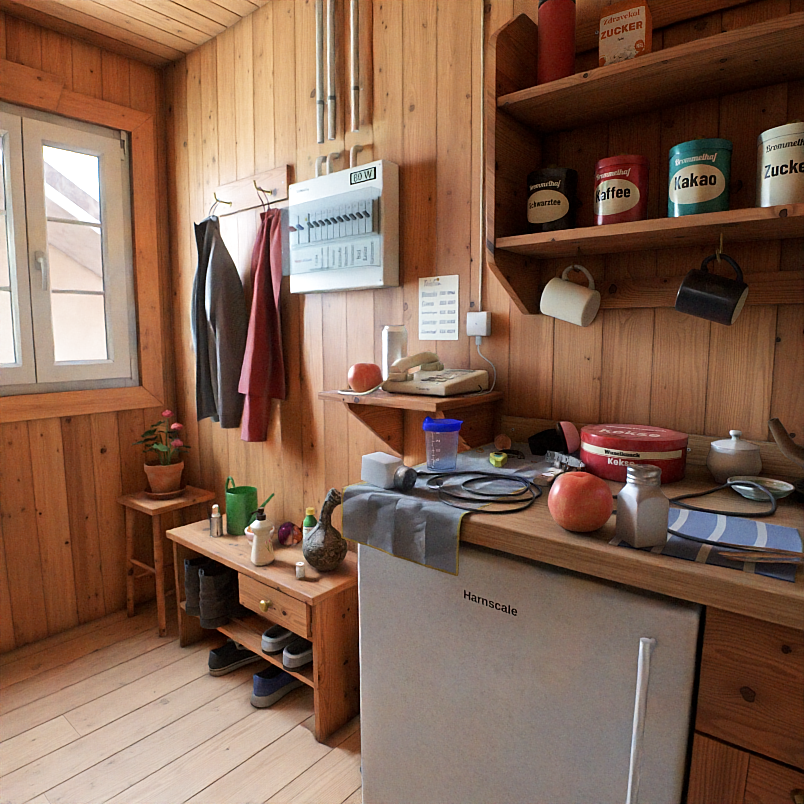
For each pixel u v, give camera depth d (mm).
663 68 908
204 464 2313
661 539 663
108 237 2143
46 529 2041
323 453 1824
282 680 1734
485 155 1343
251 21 1864
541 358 1300
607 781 691
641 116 1108
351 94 1603
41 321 1980
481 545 818
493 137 1087
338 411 1761
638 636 651
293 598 1515
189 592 1882
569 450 1164
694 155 905
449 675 843
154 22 1902
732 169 1015
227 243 2064
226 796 1342
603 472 985
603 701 686
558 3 1051
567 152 1214
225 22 1917
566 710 720
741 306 928
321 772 1426
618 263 1167
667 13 1043
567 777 727
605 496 698
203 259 1935
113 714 1637
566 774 728
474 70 1339
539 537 708
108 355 2204
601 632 680
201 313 1941
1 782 1358
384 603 918
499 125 1094
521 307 1241
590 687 696
